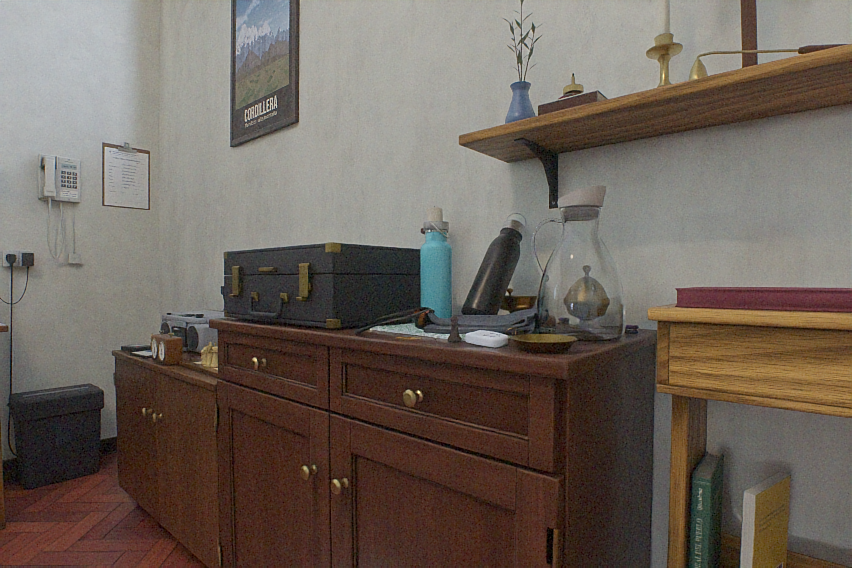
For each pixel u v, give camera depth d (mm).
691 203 868
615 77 954
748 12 744
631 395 794
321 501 900
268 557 1050
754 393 569
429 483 732
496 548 653
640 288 930
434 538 727
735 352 583
